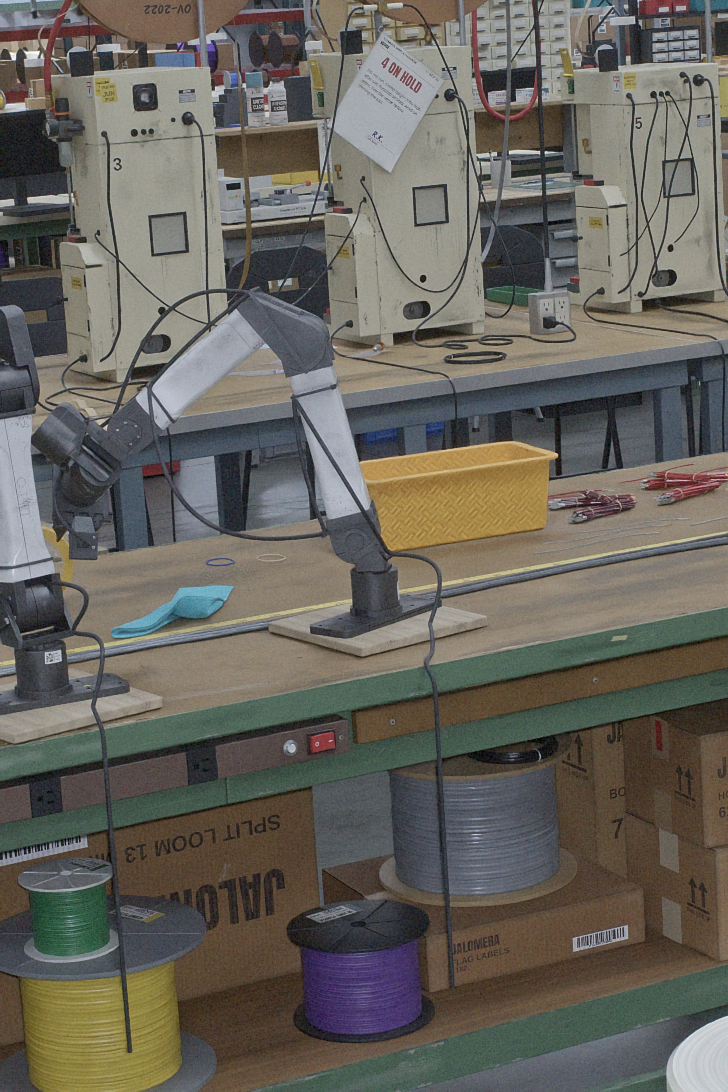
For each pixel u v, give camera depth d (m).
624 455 9.447
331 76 7.043
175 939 3.567
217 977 3.909
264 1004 3.858
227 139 10.163
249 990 3.915
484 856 3.961
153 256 6.683
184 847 3.851
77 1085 3.549
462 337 7.112
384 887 4.053
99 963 3.498
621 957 3.950
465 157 7.043
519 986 3.865
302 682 3.335
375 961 3.696
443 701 3.422
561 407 10.296
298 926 3.773
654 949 3.973
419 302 7.071
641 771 4.010
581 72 7.401
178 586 3.899
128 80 6.582
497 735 3.484
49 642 3.248
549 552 3.965
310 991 3.747
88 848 3.778
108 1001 3.523
